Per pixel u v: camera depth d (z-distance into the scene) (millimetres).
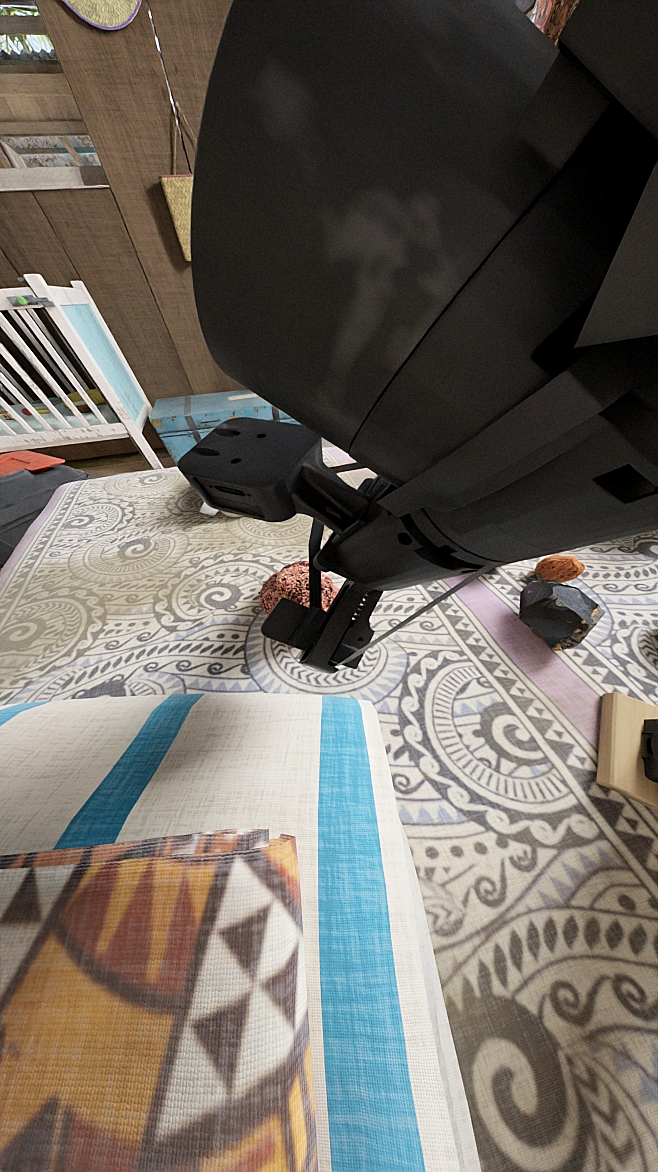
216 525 442
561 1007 137
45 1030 83
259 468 100
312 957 95
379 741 161
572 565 302
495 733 223
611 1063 127
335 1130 80
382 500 78
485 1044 133
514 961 147
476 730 224
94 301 1287
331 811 126
